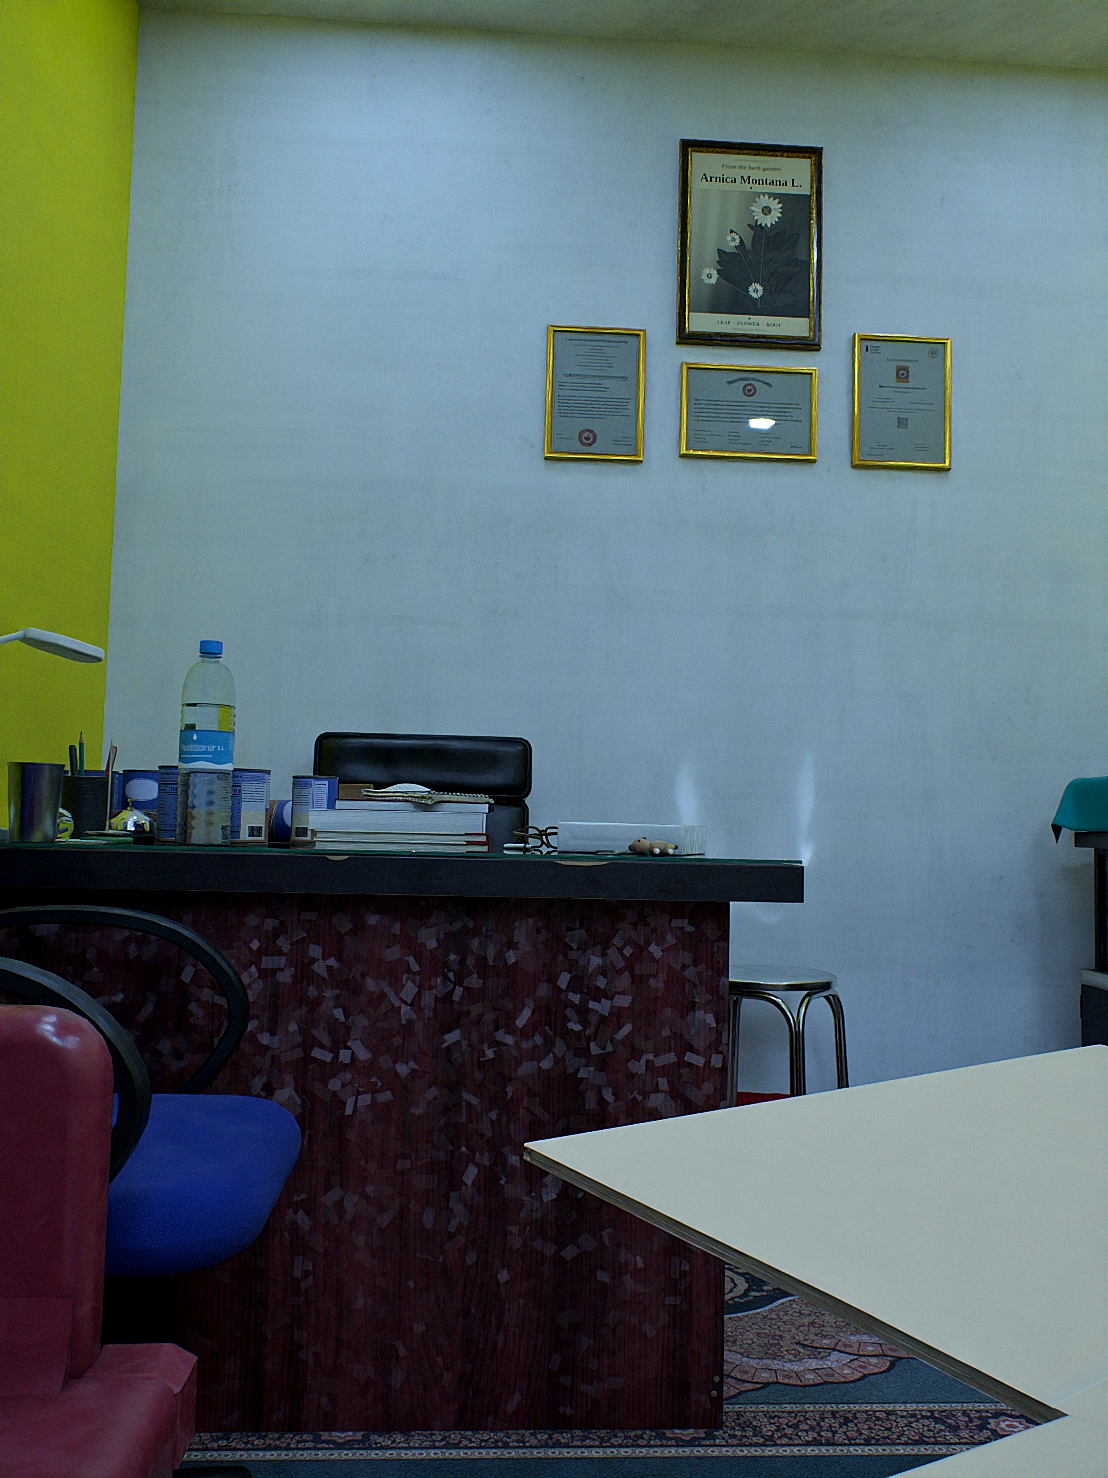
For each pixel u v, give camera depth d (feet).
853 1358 6.278
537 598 9.943
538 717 9.876
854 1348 6.401
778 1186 1.998
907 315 10.316
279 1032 5.491
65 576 8.666
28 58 7.703
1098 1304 1.643
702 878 5.505
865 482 10.191
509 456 10.010
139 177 9.971
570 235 10.173
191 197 9.987
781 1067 9.808
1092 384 10.380
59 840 5.782
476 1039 5.545
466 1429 5.424
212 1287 5.396
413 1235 5.467
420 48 10.201
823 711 10.032
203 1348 5.376
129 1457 2.462
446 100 10.184
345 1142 5.476
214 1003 5.481
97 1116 2.848
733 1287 7.226
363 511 9.900
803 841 9.947
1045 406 10.339
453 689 9.847
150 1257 3.620
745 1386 5.929
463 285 10.084
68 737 8.827
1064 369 10.373
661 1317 5.513
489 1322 5.462
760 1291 7.173
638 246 10.205
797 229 10.262
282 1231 5.432
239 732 9.713
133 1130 3.496
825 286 10.287
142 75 10.031
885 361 10.231
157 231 9.949
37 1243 2.777
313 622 9.811
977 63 10.515
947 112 10.466
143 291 9.908
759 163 10.279
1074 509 10.293
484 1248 5.483
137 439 9.822
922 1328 1.528
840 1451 5.322
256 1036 5.483
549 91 10.248
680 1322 5.517
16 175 7.562
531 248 10.144
